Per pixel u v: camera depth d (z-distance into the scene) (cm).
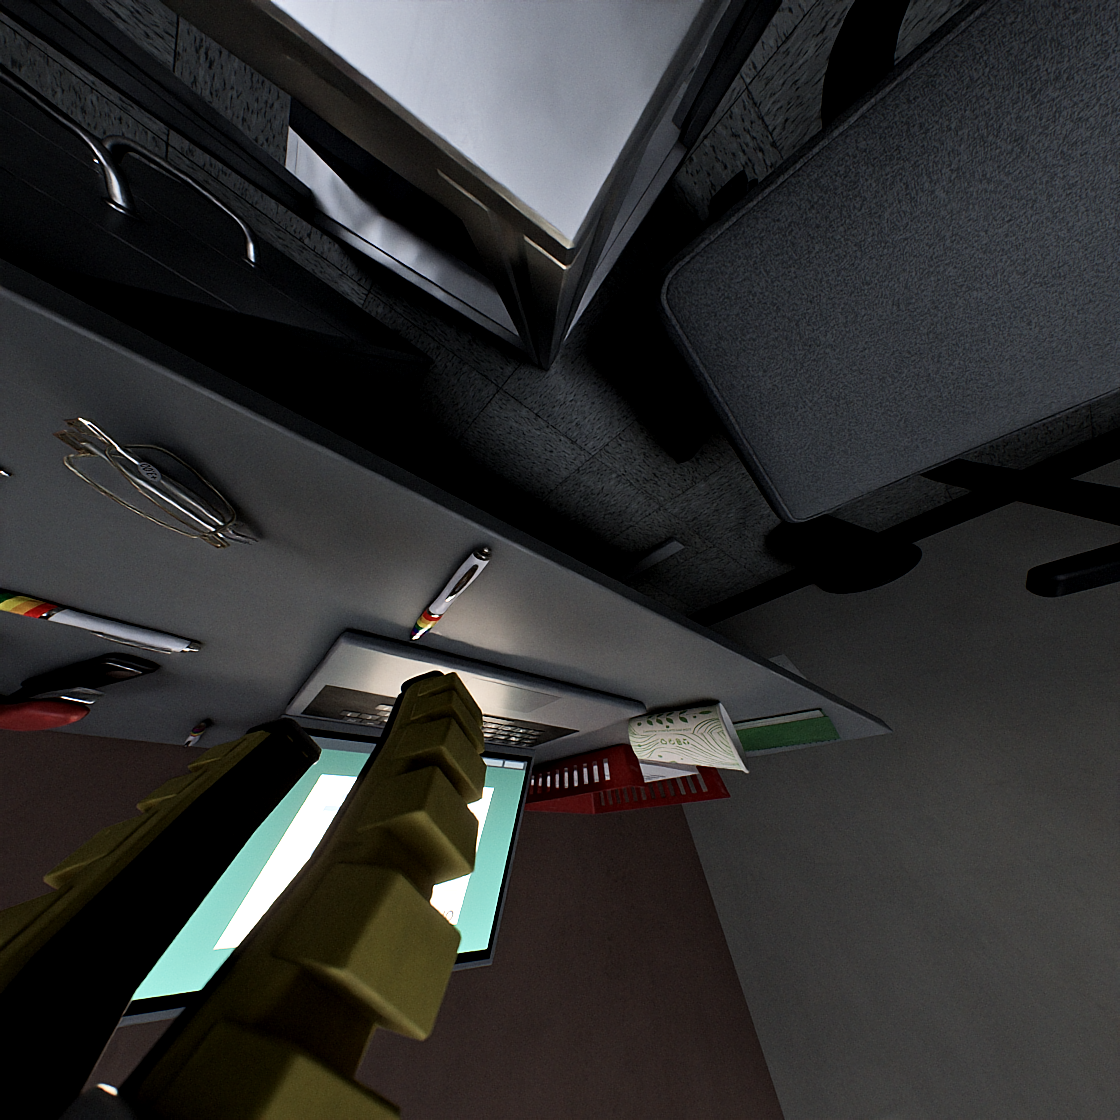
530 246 8.5
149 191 32.6
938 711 70.8
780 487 43.6
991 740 63.5
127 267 18.3
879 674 81.8
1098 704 57.9
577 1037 46.8
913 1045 50.4
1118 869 48.2
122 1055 29.1
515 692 29.1
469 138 6.2
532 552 18.1
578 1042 46.5
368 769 6.4
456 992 43.2
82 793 37.8
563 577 19.6
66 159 25.4
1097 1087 41.0
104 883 5.3
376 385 50.5
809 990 60.0
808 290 27.5
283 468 13.9
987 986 49.4
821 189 23.8
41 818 35.1
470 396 71.5
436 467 84.2
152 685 30.0
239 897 25.0
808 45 41.2
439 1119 35.8
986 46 19.6
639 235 53.5
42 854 33.7
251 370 27.8
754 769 87.5
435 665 24.9
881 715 76.7
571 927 56.2
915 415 35.5
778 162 48.1
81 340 10.4
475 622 23.1
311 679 26.5
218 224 39.9
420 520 16.1
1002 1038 46.5
